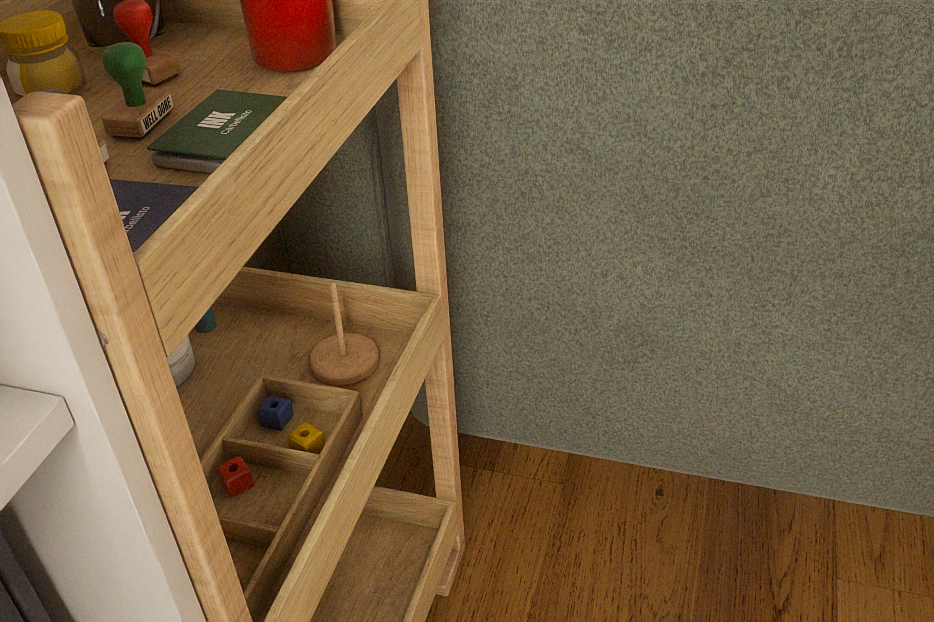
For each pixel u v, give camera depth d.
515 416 1.168
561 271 1.008
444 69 0.900
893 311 0.921
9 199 0.348
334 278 1.103
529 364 1.103
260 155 0.509
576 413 1.131
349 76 0.612
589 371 1.081
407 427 1.448
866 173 0.842
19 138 0.347
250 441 0.779
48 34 0.645
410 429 1.444
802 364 0.989
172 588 0.505
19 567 0.494
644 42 0.826
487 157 0.946
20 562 0.533
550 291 1.028
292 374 0.889
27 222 0.358
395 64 0.692
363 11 0.732
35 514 0.492
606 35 0.832
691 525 1.275
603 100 0.869
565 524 1.286
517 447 1.405
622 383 1.077
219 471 0.759
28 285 0.375
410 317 0.921
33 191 0.359
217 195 0.471
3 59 0.709
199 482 0.494
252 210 0.509
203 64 0.712
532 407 1.148
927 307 0.907
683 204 0.913
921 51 0.765
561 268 1.005
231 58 0.719
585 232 0.969
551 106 0.889
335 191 1.023
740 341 0.994
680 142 0.871
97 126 0.634
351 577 1.070
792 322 0.962
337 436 0.782
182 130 0.590
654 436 1.116
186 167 0.576
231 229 0.489
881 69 0.782
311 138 0.569
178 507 0.484
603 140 0.894
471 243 1.020
